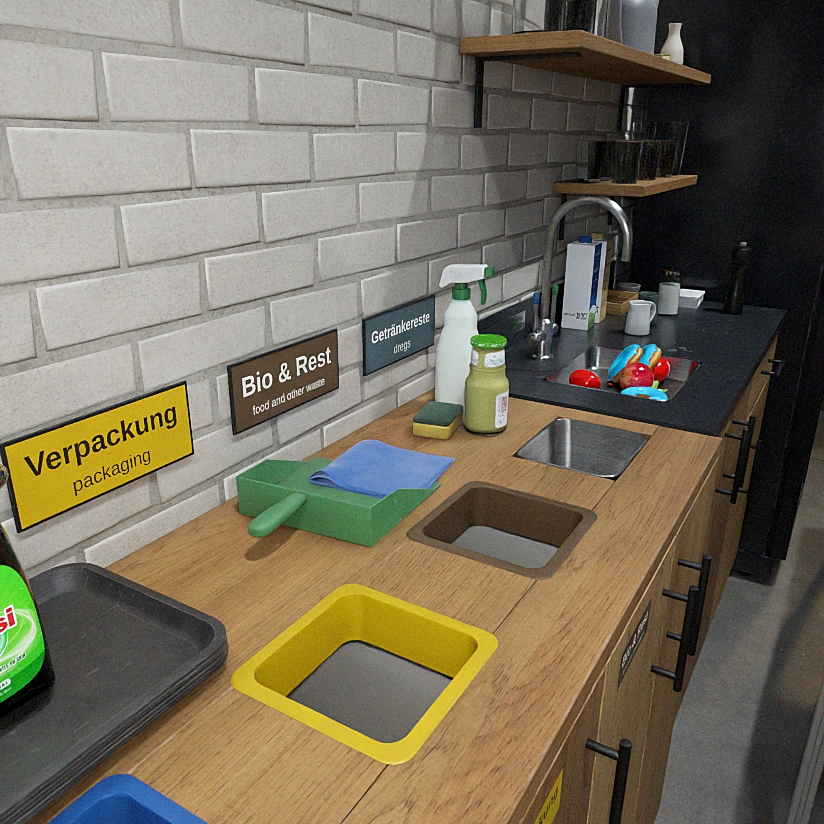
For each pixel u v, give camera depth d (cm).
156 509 92.7
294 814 55.3
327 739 62.2
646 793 129.0
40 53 69.3
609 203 150.4
